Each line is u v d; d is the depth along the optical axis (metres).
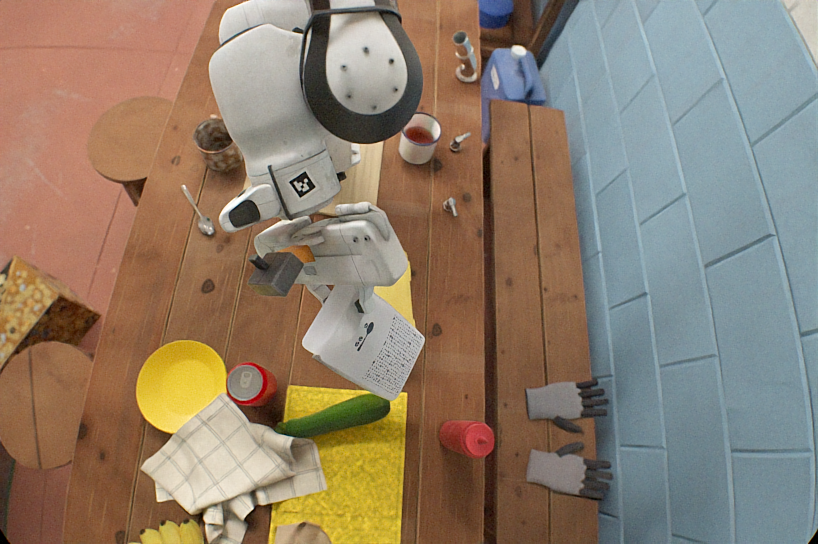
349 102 0.323
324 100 0.327
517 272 1.235
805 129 0.669
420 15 1.144
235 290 0.803
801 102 0.676
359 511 0.695
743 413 0.754
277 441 0.673
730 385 0.797
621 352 1.189
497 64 1.718
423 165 0.966
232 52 0.364
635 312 1.146
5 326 1.127
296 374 0.765
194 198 0.858
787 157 0.710
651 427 1.019
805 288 0.655
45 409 0.921
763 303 0.744
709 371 0.858
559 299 1.223
